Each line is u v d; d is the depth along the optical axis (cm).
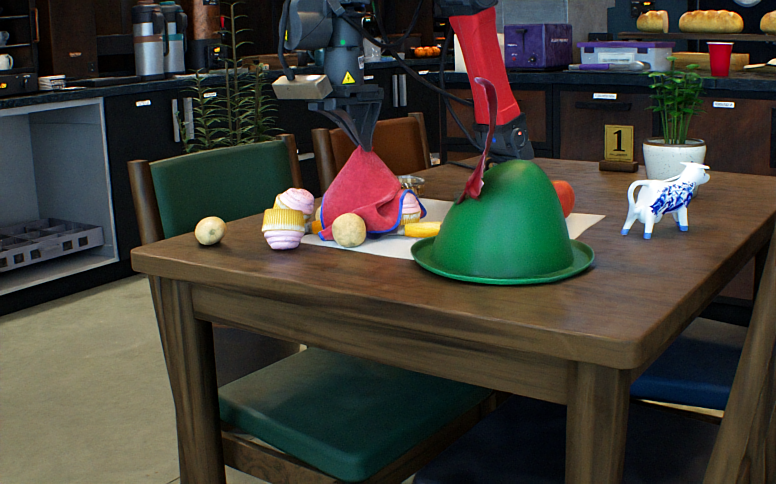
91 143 371.2
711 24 306.9
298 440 127.6
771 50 736.0
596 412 87.5
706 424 123.7
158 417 240.7
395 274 106.0
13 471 207.5
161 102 387.1
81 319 331.5
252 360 220.6
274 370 153.0
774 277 81.6
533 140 319.4
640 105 291.3
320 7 114.8
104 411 245.0
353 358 157.7
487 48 136.6
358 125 123.9
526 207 100.6
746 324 292.2
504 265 101.1
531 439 122.9
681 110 144.4
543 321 86.7
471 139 146.3
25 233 393.3
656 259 108.2
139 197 137.8
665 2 777.9
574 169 181.5
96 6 424.4
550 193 102.3
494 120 91.2
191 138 400.8
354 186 125.6
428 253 113.1
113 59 438.6
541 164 189.6
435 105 577.2
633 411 130.0
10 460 213.5
